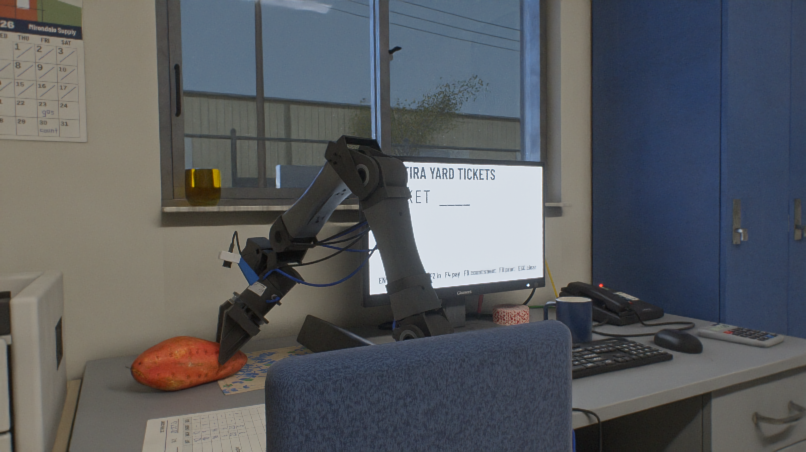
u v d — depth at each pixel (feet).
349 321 4.682
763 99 4.868
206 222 4.112
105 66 3.773
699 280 4.889
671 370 3.318
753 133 4.810
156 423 2.593
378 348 1.903
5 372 2.127
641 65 5.356
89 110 3.735
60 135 3.652
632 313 4.614
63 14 3.642
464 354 2.014
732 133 4.665
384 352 1.887
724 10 4.623
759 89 4.835
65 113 3.662
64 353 3.186
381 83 5.026
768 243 4.965
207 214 4.114
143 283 3.920
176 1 4.191
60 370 2.949
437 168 4.123
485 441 2.064
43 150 3.617
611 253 5.751
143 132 3.895
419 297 2.630
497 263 4.439
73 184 3.702
